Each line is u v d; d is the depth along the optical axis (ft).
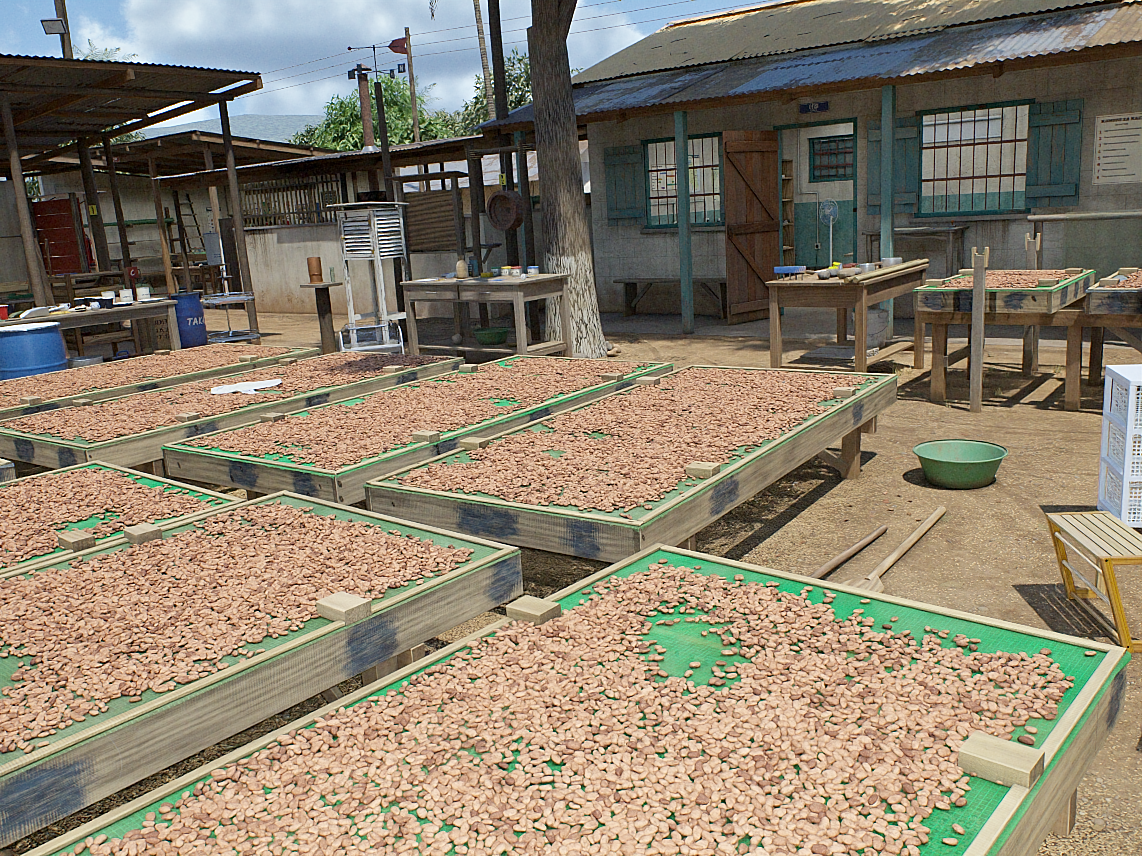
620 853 4.792
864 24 34.220
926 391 21.823
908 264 23.144
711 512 10.955
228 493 17.240
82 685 7.006
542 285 27.033
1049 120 29.255
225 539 10.063
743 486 11.602
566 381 17.673
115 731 6.420
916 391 21.890
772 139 34.570
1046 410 19.382
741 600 7.645
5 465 13.812
